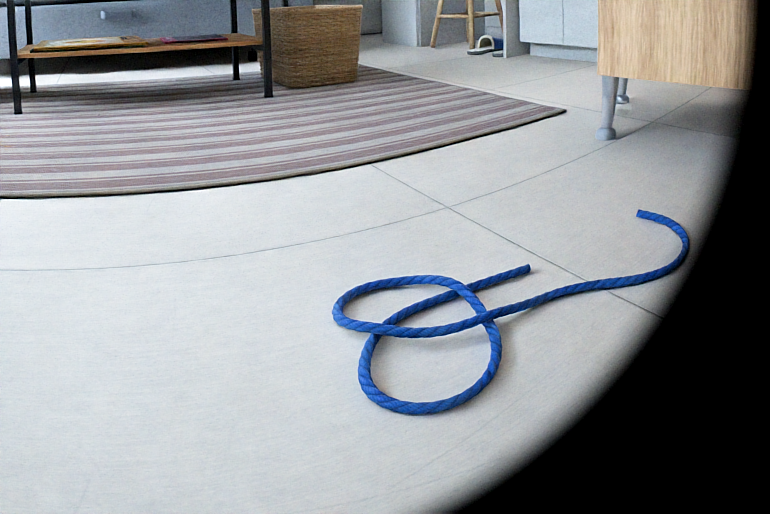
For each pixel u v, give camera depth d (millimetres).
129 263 564
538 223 498
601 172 579
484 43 2160
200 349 386
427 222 586
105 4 2265
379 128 1056
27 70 2473
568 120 880
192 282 514
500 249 466
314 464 225
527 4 1767
